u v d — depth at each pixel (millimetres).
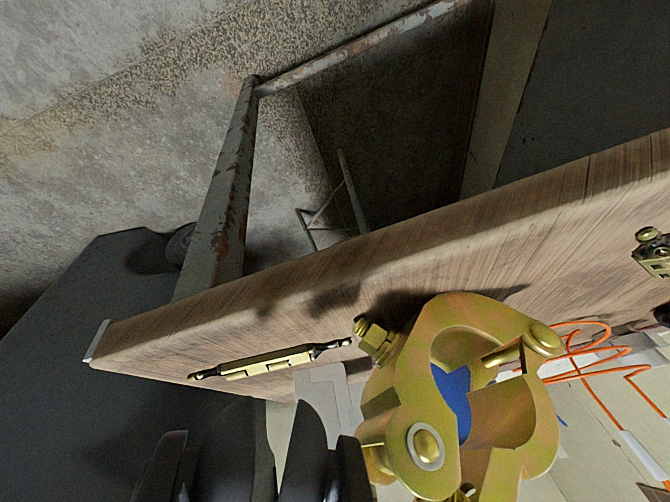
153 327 123
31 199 731
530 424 93
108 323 136
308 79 618
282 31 540
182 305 126
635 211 98
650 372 458
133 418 434
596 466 698
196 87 590
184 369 148
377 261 102
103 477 363
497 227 94
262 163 771
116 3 468
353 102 679
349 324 138
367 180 893
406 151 828
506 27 505
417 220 109
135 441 411
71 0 455
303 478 56
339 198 936
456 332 118
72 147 643
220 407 593
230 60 562
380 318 129
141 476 55
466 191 877
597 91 352
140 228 865
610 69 330
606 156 98
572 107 393
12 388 483
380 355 117
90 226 839
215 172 258
